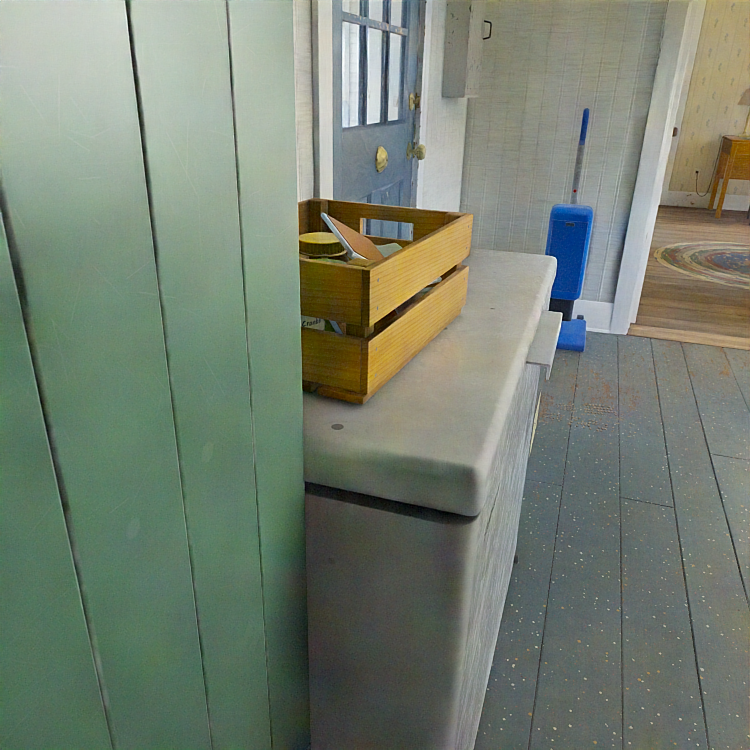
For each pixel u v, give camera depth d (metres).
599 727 1.320
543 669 1.448
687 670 1.454
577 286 3.217
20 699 0.304
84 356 0.310
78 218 0.293
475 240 3.498
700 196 7.101
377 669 0.753
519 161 3.275
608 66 2.994
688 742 1.294
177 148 0.354
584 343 3.169
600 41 2.967
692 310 3.821
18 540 0.289
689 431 2.470
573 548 1.830
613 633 1.548
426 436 0.671
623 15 2.901
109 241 0.315
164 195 0.349
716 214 6.567
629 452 2.318
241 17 0.394
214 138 0.386
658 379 2.904
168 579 0.411
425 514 0.658
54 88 0.270
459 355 0.873
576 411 2.601
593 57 3.000
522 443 1.236
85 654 0.345
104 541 0.345
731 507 2.025
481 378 0.807
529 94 3.144
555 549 1.824
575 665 1.460
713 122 6.814
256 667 0.569
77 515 0.322
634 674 1.441
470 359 0.861
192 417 0.409
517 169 3.292
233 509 0.482
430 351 0.884
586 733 1.307
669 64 2.900
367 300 0.675
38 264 0.276
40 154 0.268
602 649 1.503
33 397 0.284
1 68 0.245
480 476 0.617
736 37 6.480
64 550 0.317
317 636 0.765
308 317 0.782
